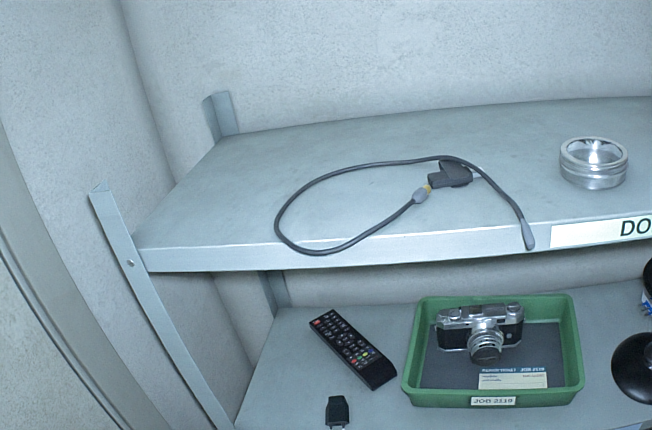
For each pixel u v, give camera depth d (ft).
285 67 2.088
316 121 2.200
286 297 2.793
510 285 2.483
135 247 1.395
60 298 1.517
